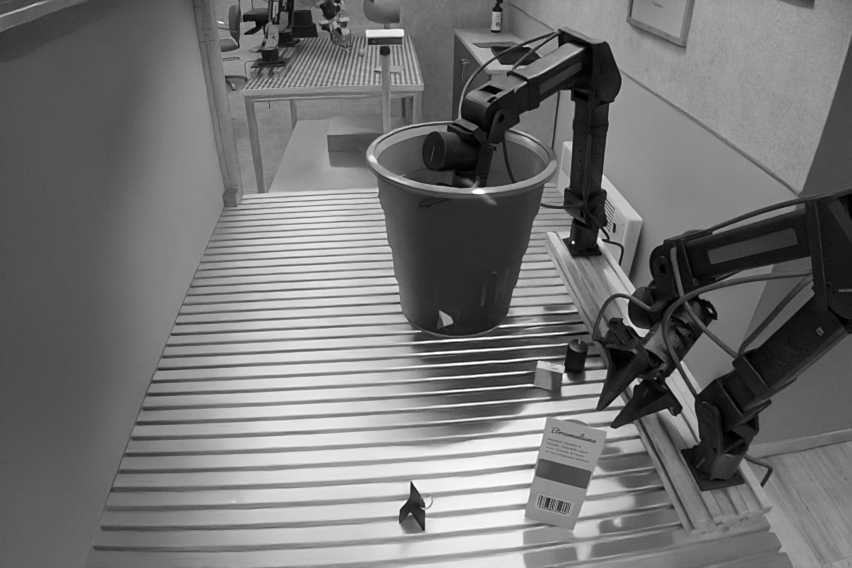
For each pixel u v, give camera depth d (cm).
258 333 101.5
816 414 171.9
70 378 64.7
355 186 302.3
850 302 45.4
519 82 85.8
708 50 151.5
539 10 306.6
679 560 65.1
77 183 68.5
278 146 415.6
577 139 103.4
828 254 46.6
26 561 51.1
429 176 107.3
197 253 119.9
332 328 103.1
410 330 102.9
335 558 65.9
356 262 122.6
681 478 70.9
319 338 101.4
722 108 148.0
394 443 81.9
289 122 462.4
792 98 119.2
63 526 59.3
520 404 89.3
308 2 794.7
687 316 68.3
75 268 67.6
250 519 70.0
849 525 155.2
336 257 123.4
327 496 73.5
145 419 83.5
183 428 82.4
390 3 649.8
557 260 120.3
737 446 67.2
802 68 114.5
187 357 96.8
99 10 73.2
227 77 564.0
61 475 60.4
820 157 114.5
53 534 56.9
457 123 87.2
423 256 89.8
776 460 178.9
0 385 50.6
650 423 79.1
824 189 119.7
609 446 80.7
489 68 273.9
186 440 80.5
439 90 405.1
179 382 91.7
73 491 62.6
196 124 121.0
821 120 110.7
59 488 59.6
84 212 70.4
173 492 72.8
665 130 181.3
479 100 84.3
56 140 63.2
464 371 94.1
